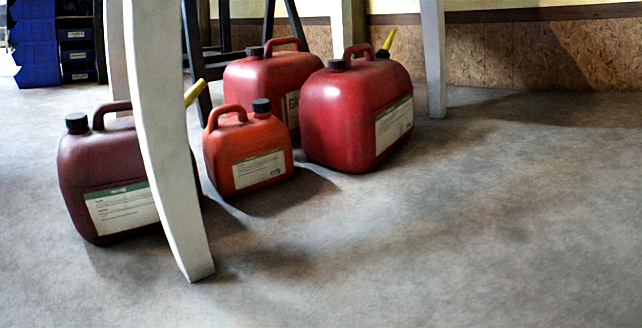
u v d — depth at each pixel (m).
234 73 0.912
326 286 0.337
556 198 0.465
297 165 0.762
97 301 0.204
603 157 0.553
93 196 0.340
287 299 0.306
